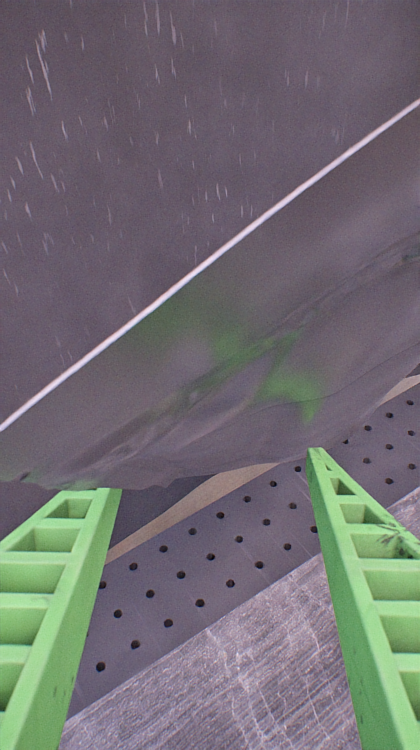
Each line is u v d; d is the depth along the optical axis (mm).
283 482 488
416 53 347
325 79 325
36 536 130
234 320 74
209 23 280
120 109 277
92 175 284
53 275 299
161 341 70
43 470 81
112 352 65
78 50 250
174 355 74
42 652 94
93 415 75
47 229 283
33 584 119
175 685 380
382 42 324
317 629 399
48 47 241
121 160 291
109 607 422
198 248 353
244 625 404
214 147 319
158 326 66
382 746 88
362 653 101
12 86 241
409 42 337
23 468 75
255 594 422
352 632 109
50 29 239
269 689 375
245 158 332
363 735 100
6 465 70
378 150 67
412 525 450
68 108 259
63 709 103
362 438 516
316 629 399
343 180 67
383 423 526
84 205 289
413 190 75
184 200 329
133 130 287
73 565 116
